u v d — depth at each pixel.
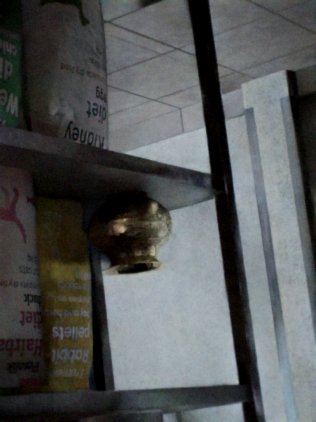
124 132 3.585
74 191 1.887
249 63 3.121
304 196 3.127
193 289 3.374
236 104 3.341
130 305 3.509
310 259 3.092
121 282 3.540
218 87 2.090
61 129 1.958
